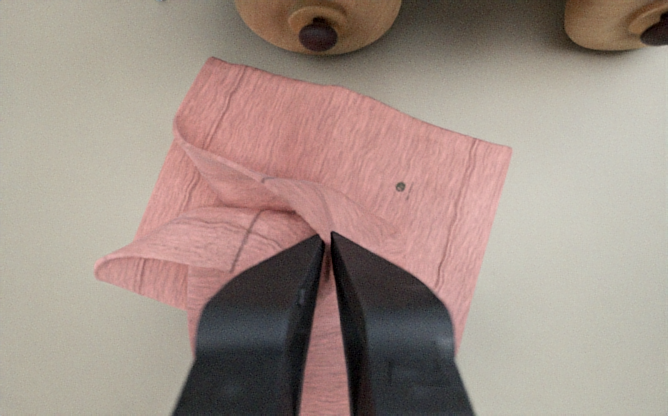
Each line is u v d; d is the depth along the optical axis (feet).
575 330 0.563
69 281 0.603
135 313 0.598
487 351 0.571
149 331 0.598
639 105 0.550
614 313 0.560
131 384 0.602
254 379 0.213
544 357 0.567
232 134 0.568
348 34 0.493
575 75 0.554
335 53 0.541
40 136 0.599
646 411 0.561
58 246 0.602
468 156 0.551
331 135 0.491
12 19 0.597
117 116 0.592
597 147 0.555
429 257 0.558
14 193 0.604
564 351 0.565
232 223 0.483
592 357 0.563
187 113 0.536
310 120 0.503
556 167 0.559
